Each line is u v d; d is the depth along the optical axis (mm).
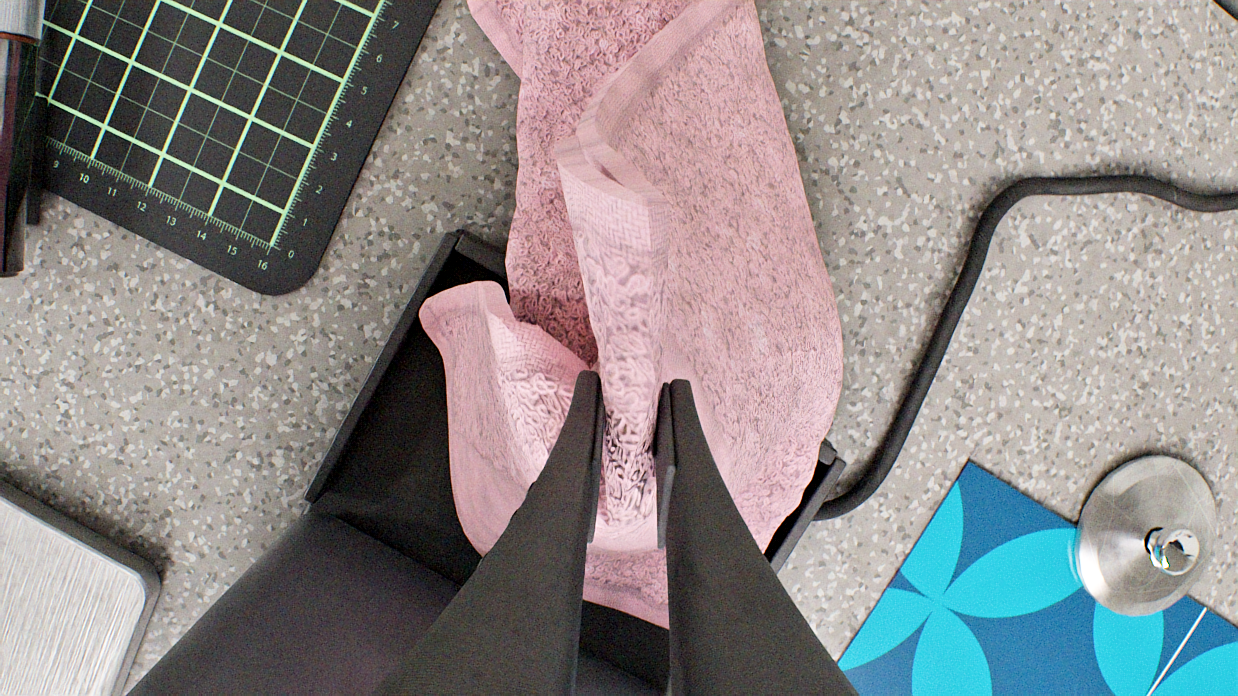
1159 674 358
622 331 127
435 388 315
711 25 253
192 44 305
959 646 351
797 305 242
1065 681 355
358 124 312
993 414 339
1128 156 327
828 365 264
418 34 308
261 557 265
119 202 312
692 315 191
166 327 322
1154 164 328
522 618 85
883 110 322
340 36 307
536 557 94
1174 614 354
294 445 330
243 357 325
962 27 318
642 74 223
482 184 320
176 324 322
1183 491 340
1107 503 338
